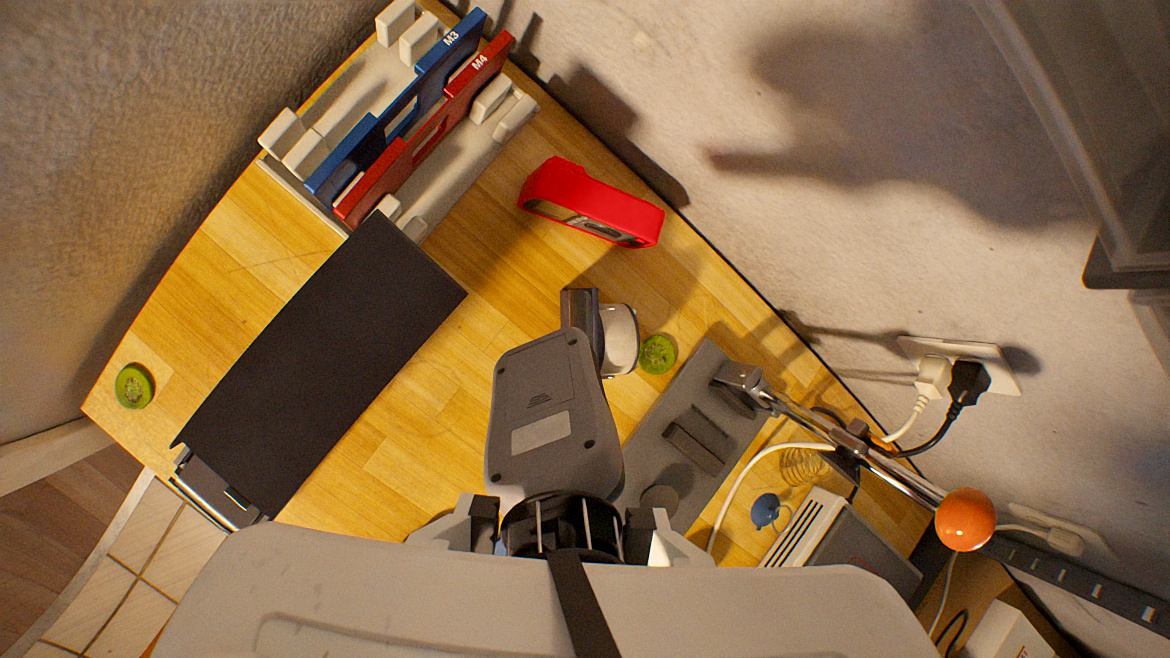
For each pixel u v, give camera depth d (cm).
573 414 23.5
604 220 48.2
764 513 62.4
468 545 18.1
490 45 40.0
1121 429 31.7
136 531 113.5
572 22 41.0
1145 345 25.0
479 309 52.6
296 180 46.3
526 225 53.5
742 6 28.6
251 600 11.3
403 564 13.8
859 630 11.9
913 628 11.3
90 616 109.8
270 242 46.7
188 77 30.2
